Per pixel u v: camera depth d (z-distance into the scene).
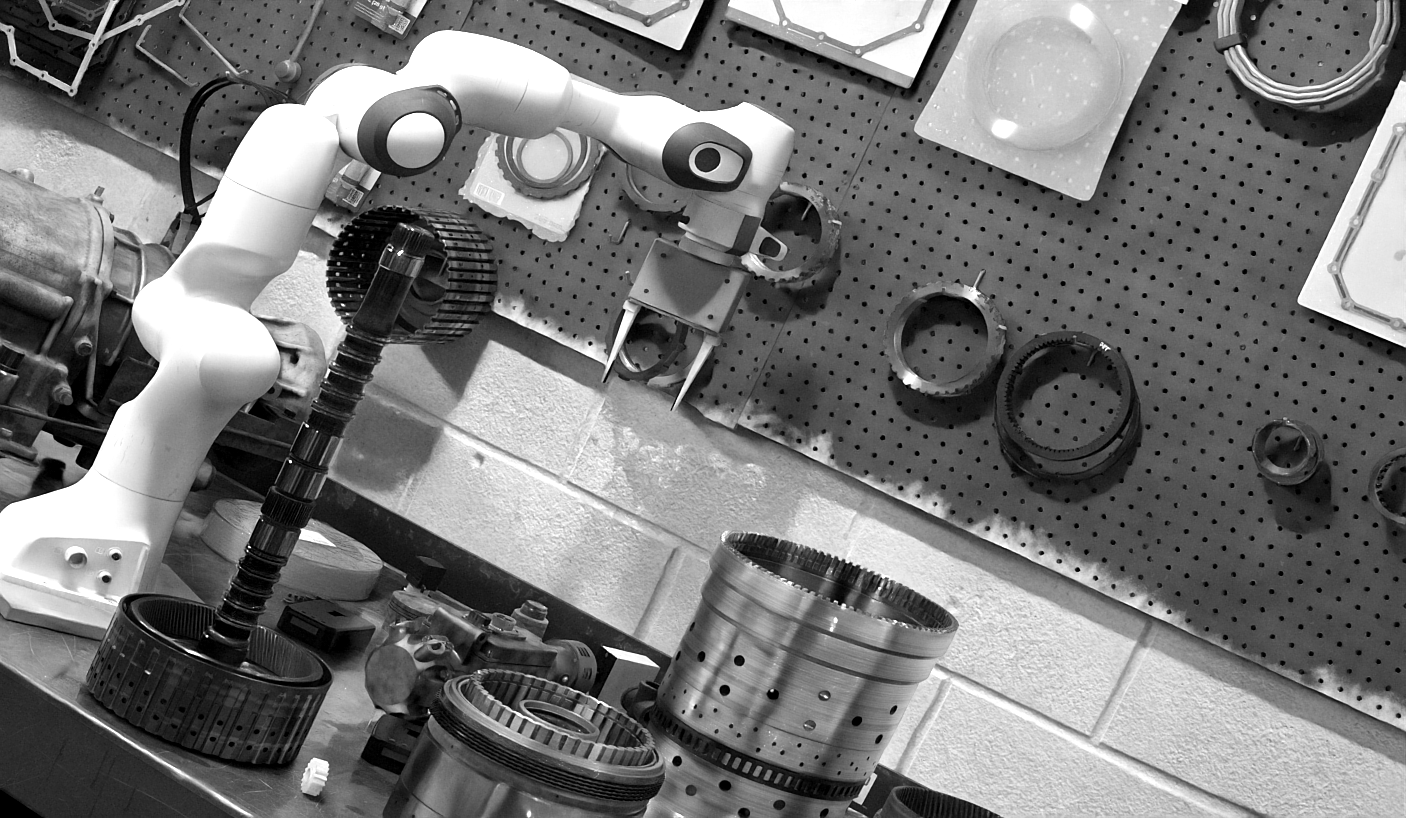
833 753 3.275
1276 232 3.670
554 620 4.080
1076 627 3.729
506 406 4.197
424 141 3.445
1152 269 3.740
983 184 3.875
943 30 3.944
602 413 4.120
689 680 3.320
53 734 3.113
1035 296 3.811
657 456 4.066
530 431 4.171
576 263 4.149
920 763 3.794
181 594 3.624
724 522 3.998
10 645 3.230
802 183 4.003
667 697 3.345
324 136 3.467
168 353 3.446
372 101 3.466
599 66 4.190
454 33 3.546
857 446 3.925
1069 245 3.801
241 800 3.011
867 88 3.983
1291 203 3.667
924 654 3.288
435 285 4.290
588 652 3.796
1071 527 3.727
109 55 4.566
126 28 4.508
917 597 3.460
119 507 3.461
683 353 4.042
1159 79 3.784
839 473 3.930
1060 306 3.791
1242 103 3.723
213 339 3.400
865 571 3.501
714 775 3.280
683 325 3.951
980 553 3.812
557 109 3.579
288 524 3.183
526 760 3.017
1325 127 3.664
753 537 3.467
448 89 3.514
